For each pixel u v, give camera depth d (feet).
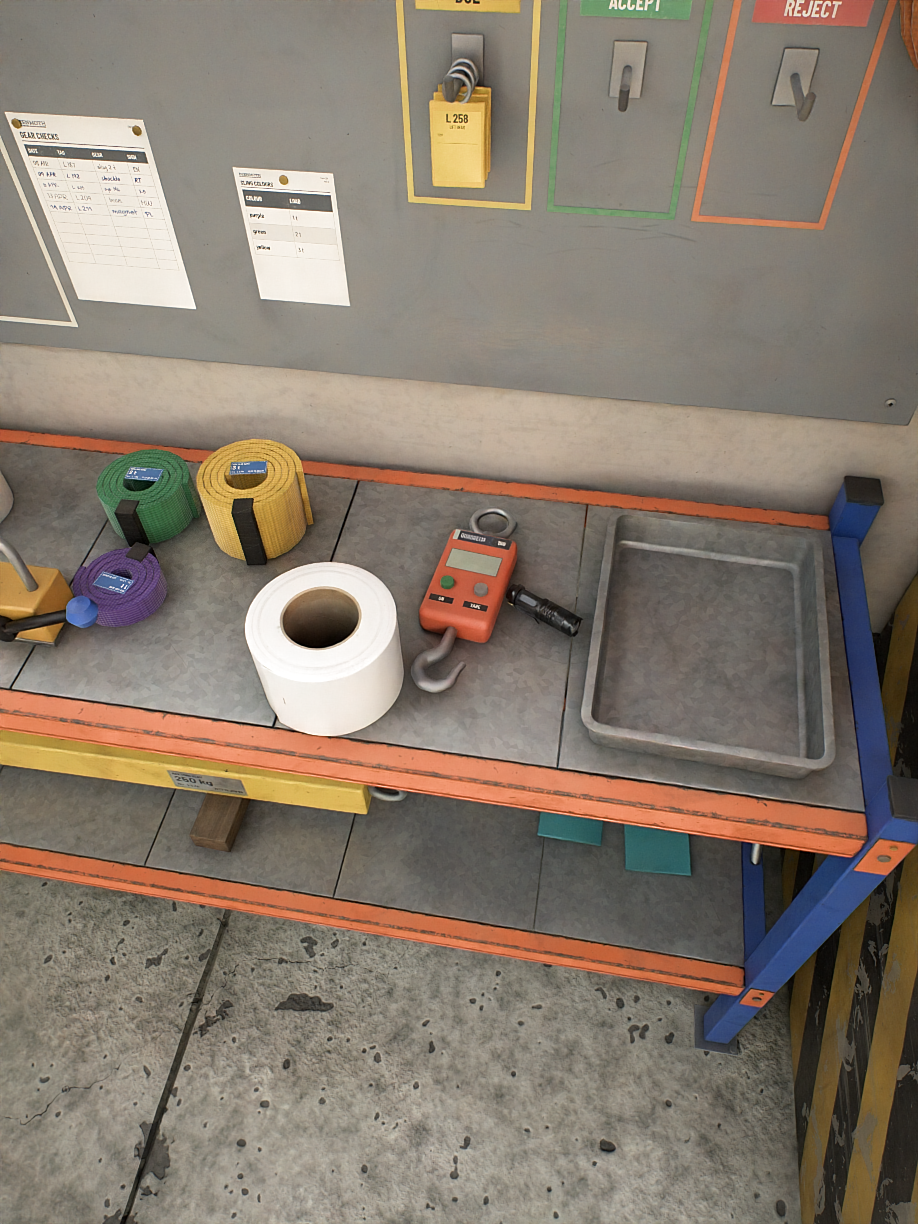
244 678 3.202
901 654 3.900
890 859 2.800
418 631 3.322
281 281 3.224
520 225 2.905
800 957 3.620
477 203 2.870
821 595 3.180
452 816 4.615
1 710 3.142
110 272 3.322
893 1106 3.420
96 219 3.156
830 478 3.570
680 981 4.155
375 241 3.039
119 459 3.664
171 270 3.269
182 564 3.555
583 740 3.015
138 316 3.463
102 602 3.311
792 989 4.856
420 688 3.099
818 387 3.186
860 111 2.474
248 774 4.353
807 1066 4.458
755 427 3.440
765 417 3.396
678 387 3.288
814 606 3.175
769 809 2.847
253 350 3.495
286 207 2.995
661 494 3.794
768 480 3.633
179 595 3.454
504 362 3.335
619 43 2.439
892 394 3.156
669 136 2.613
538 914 4.287
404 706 3.116
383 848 4.512
